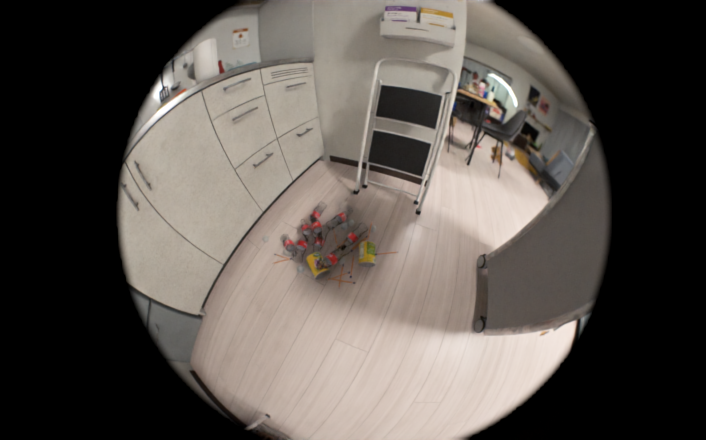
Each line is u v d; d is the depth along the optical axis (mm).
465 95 836
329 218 816
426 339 429
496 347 312
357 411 201
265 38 353
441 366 331
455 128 2124
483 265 565
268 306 495
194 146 251
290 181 887
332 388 285
